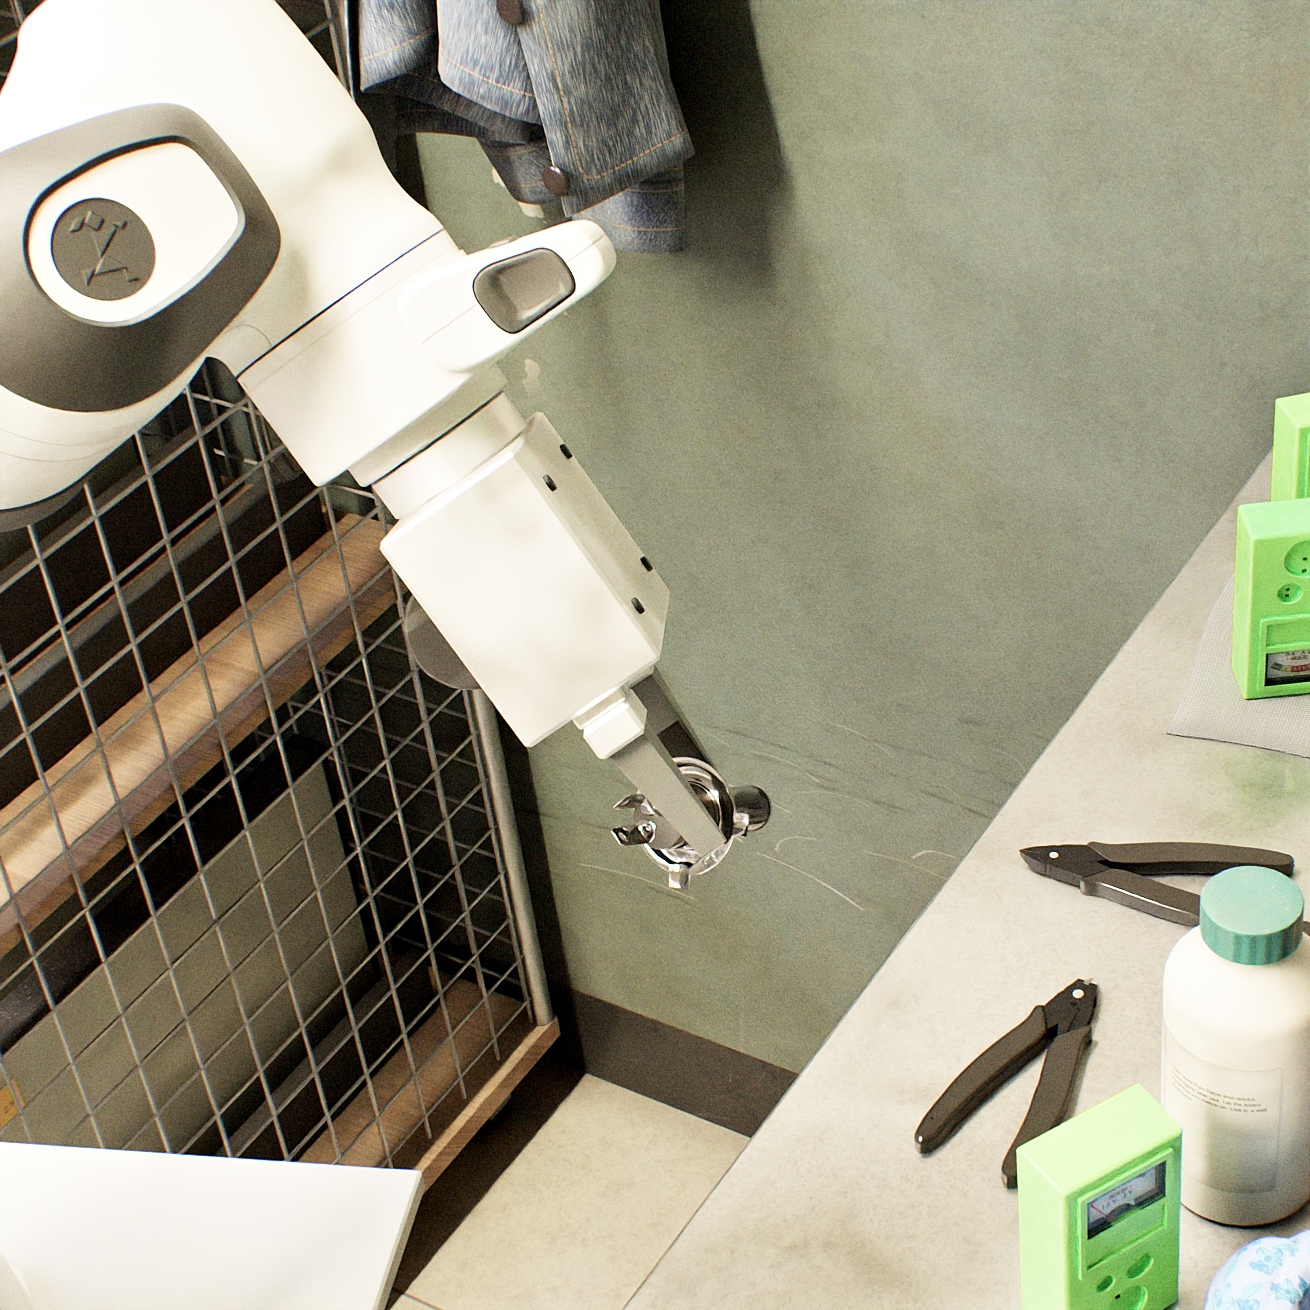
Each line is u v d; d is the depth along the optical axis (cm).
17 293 77.2
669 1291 102.8
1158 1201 95.2
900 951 116.8
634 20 146.0
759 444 175.8
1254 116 141.2
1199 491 158.2
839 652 183.6
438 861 226.3
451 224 179.2
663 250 156.2
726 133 161.5
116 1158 118.2
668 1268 103.7
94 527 188.2
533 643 85.0
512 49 143.5
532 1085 233.1
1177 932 116.1
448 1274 216.8
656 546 187.3
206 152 80.7
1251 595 124.2
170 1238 114.1
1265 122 141.1
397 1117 217.9
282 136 83.4
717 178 164.0
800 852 199.0
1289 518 122.9
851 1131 108.5
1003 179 152.4
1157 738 126.8
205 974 203.2
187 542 183.9
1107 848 119.6
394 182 87.1
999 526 168.5
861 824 193.3
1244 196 144.5
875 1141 108.0
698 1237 104.8
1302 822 121.0
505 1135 228.6
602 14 143.9
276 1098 211.3
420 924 233.9
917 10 148.7
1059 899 118.5
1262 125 141.3
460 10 143.0
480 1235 219.9
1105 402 158.0
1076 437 160.8
